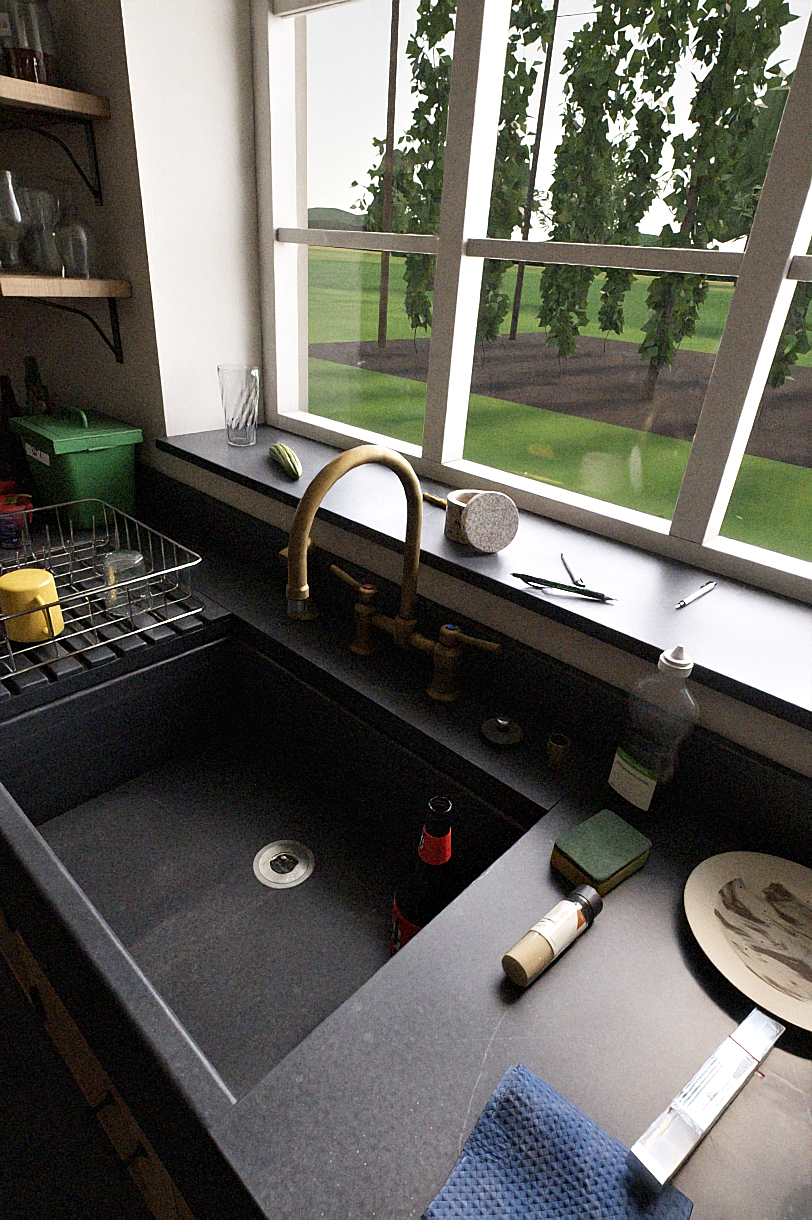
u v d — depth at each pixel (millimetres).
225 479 1370
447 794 923
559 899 700
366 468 1360
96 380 1622
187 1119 559
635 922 682
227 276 1442
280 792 1155
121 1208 1172
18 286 1240
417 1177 482
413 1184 478
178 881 982
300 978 865
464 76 1034
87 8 1198
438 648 969
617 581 951
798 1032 594
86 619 1137
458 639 950
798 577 931
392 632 1037
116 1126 1066
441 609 1039
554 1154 483
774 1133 523
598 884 689
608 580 952
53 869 741
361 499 1190
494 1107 509
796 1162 507
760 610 899
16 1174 1204
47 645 1058
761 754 776
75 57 1268
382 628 1052
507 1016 588
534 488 1205
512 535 1007
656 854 763
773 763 762
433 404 1272
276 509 1281
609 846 726
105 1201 1179
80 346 1624
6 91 1127
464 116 1054
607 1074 552
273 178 1380
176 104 1249
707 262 899
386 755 993
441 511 1162
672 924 683
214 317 1455
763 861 741
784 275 838
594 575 964
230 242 1420
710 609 891
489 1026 580
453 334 1194
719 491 972
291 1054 549
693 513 1002
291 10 1232
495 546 1002
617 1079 549
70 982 757
